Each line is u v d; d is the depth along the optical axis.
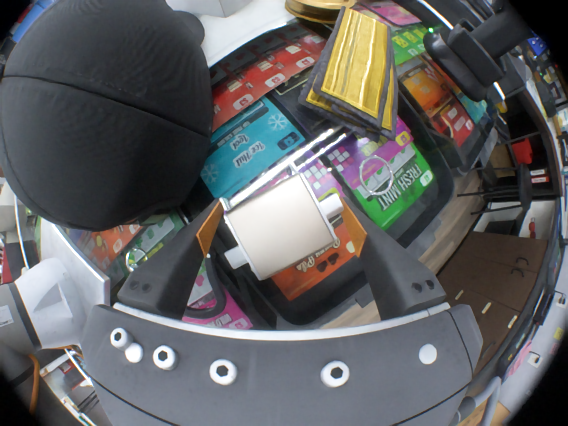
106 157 0.055
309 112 0.167
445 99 0.161
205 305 0.173
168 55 0.061
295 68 0.166
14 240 0.180
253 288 0.163
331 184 0.166
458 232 1.061
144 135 0.067
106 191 0.064
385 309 0.056
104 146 0.052
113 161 0.059
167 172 0.096
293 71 0.166
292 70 0.166
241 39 0.130
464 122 0.156
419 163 0.166
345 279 0.180
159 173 0.090
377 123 0.110
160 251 0.070
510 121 0.571
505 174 0.800
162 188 0.101
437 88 0.157
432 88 0.158
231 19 0.130
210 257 0.123
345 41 0.105
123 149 0.060
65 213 0.054
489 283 0.539
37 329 0.053
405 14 0.155
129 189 0.075
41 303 0.074
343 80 0.107
